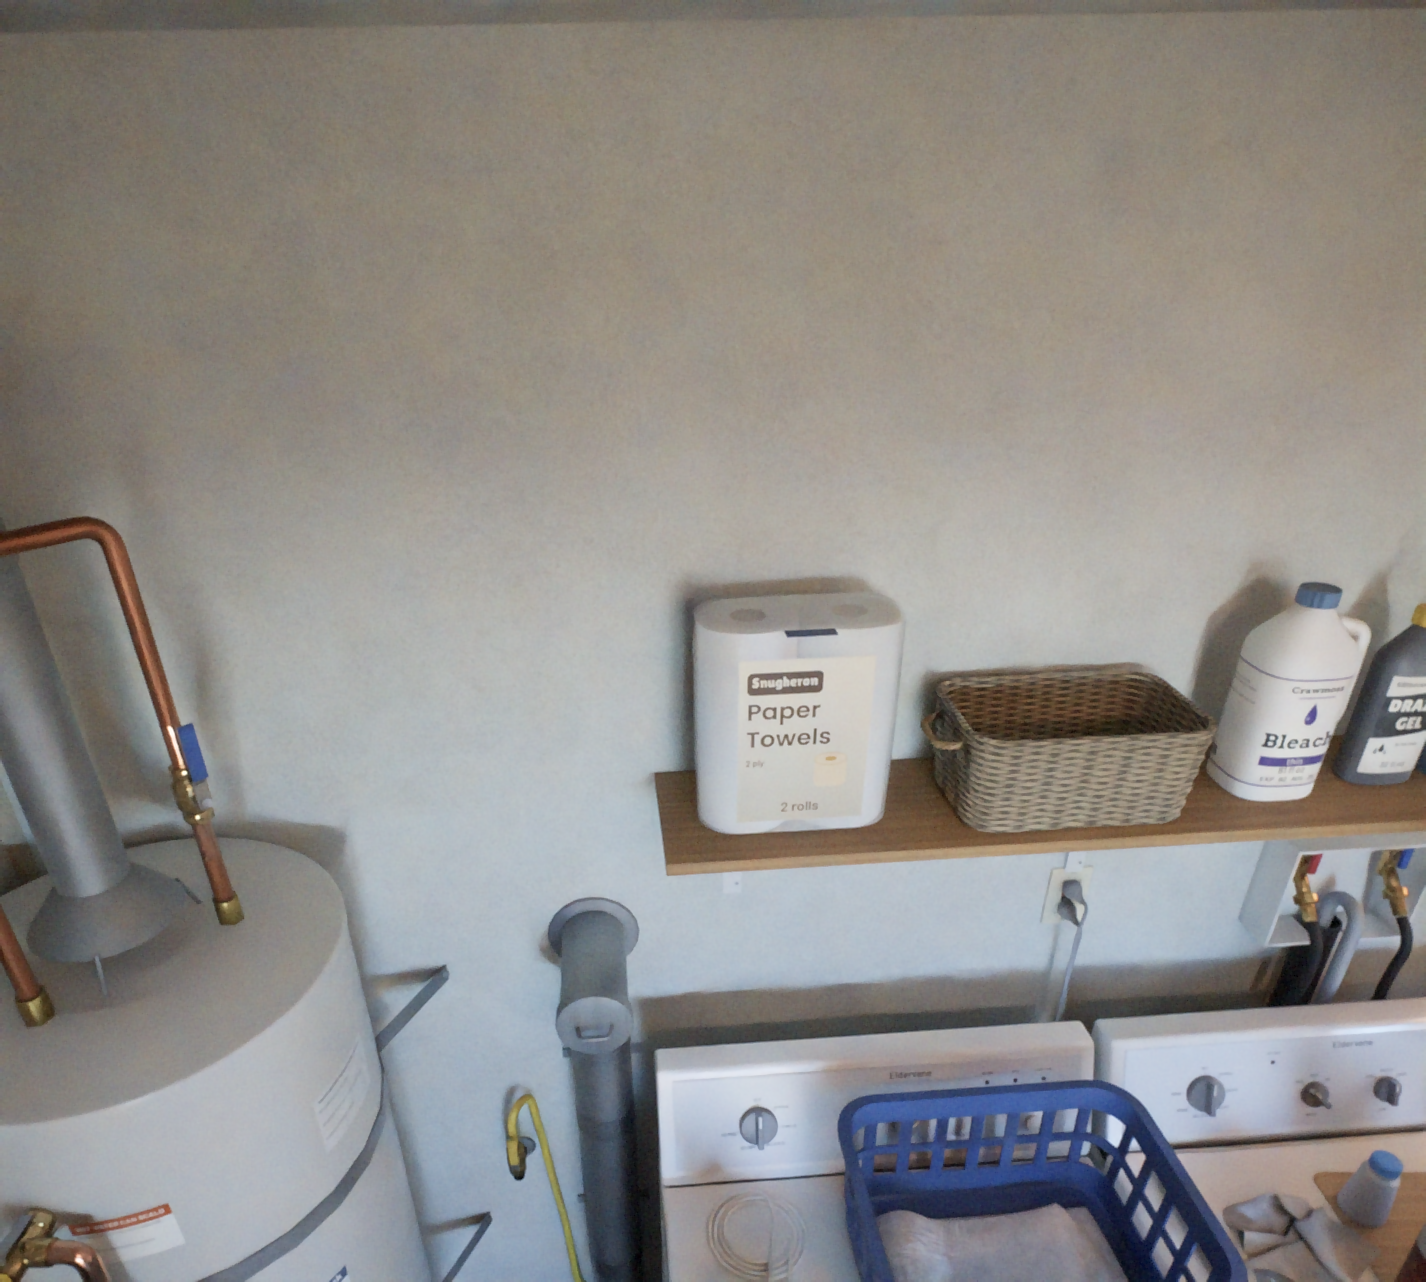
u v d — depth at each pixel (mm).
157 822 1401
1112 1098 1383
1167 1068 1495
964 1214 1434
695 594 1280
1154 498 1254
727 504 1222
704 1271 1372
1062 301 1127
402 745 1364
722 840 1248
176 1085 979
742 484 1211
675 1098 1460
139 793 1375
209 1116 1020
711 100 1007
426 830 1438
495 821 1439
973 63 1006
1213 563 1306
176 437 1139
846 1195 1395
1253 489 1257
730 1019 1674
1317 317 1155
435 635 1285
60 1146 959
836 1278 1357
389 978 1577
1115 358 1163
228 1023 1044
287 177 1017
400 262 1063
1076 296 1126
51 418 1120
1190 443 1221
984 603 1313
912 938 1609
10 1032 1029
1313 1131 1533
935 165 1050
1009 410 1186
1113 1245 1384
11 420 1118
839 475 1213
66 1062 995
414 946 1548
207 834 1113
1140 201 1080
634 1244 1826
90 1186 993
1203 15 997
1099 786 1216
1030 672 1371
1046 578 1301
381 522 1205
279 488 1176
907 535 1258
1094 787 1217
